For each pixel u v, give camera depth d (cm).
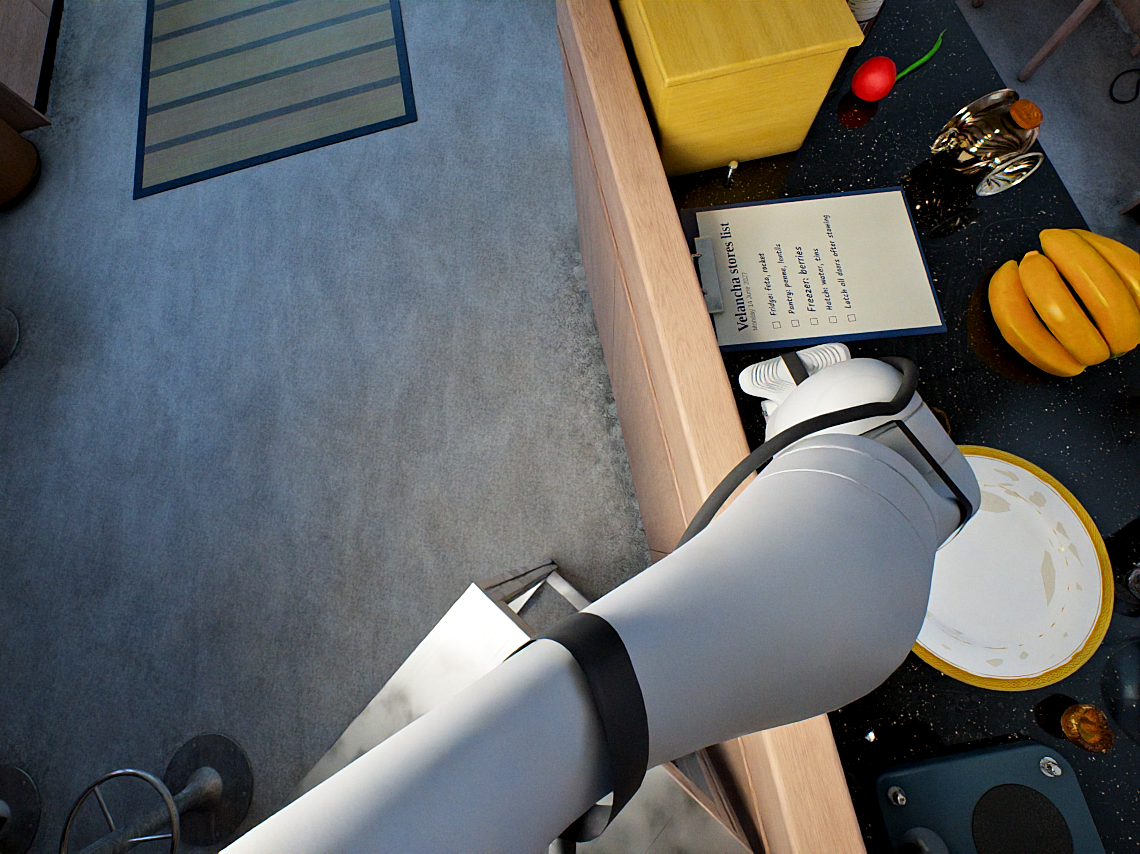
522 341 164.5
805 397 25.1
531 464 153.3
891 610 12.6
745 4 55.7
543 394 158.9
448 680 59.9
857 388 23.3
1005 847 45.2
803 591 11.6
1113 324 51.6
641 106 58.8
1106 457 54.9
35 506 167.5
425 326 169.7
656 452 80.5
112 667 150.1
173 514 161.3
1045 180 64.6
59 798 141.4
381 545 151.5
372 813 5.6
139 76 219.7
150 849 135.4
